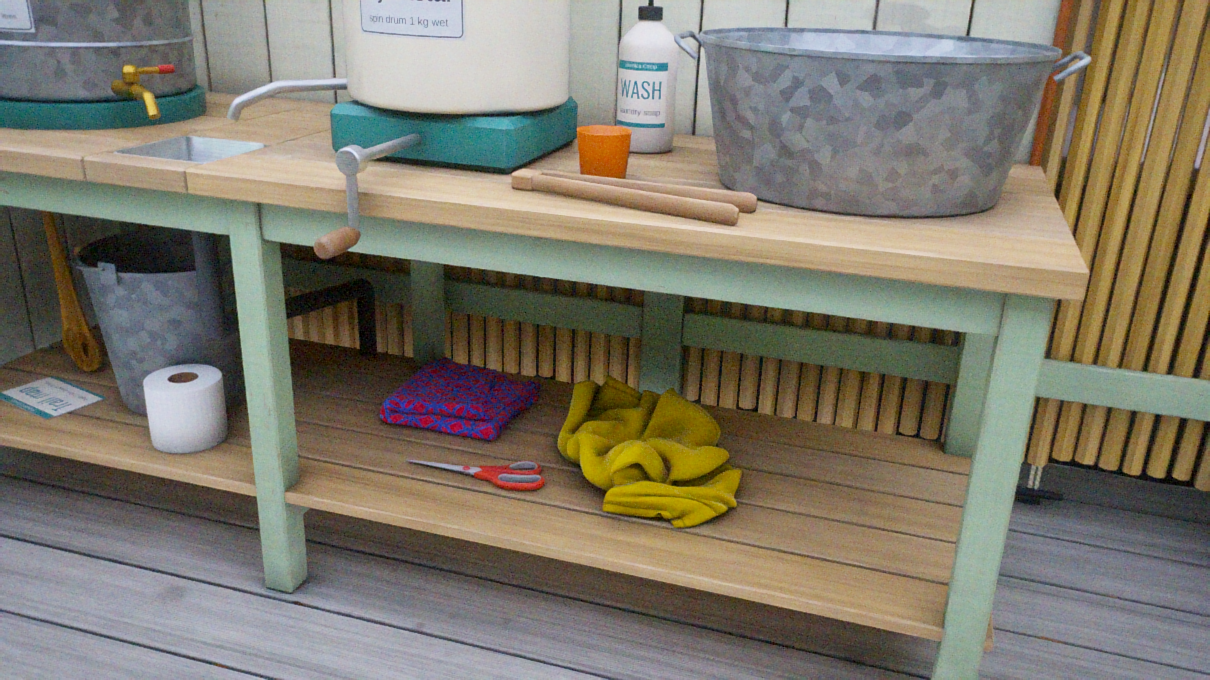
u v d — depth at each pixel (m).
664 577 1.263
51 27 1.388
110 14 1.416
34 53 1.396
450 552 1.578
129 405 1.623
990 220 1.131
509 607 1.453
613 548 1.301
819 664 1.361
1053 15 1.385
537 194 1.176
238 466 1.469
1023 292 0.983
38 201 1.364
